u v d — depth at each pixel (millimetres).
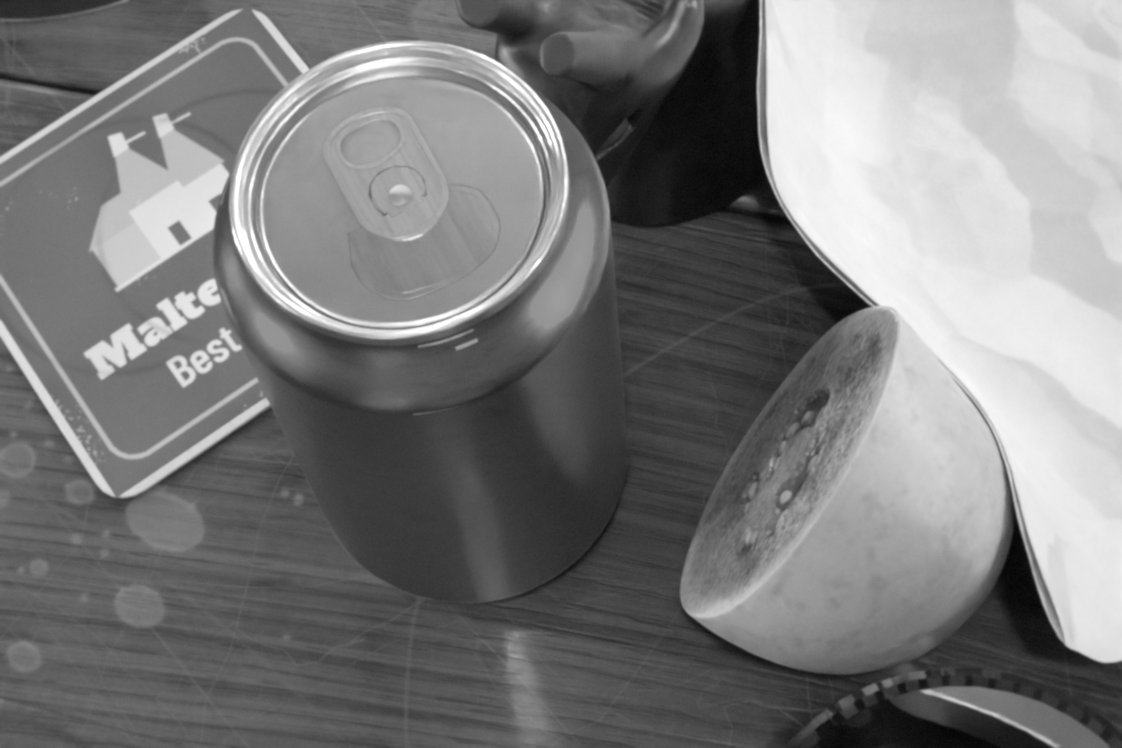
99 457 425
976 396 403
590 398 343
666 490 416
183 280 442
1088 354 421
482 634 405
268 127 317
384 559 382
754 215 446
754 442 400
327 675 404
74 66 471
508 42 369
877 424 338
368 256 308
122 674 406
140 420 428
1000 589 402
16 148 460
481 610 407
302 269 308
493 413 316
